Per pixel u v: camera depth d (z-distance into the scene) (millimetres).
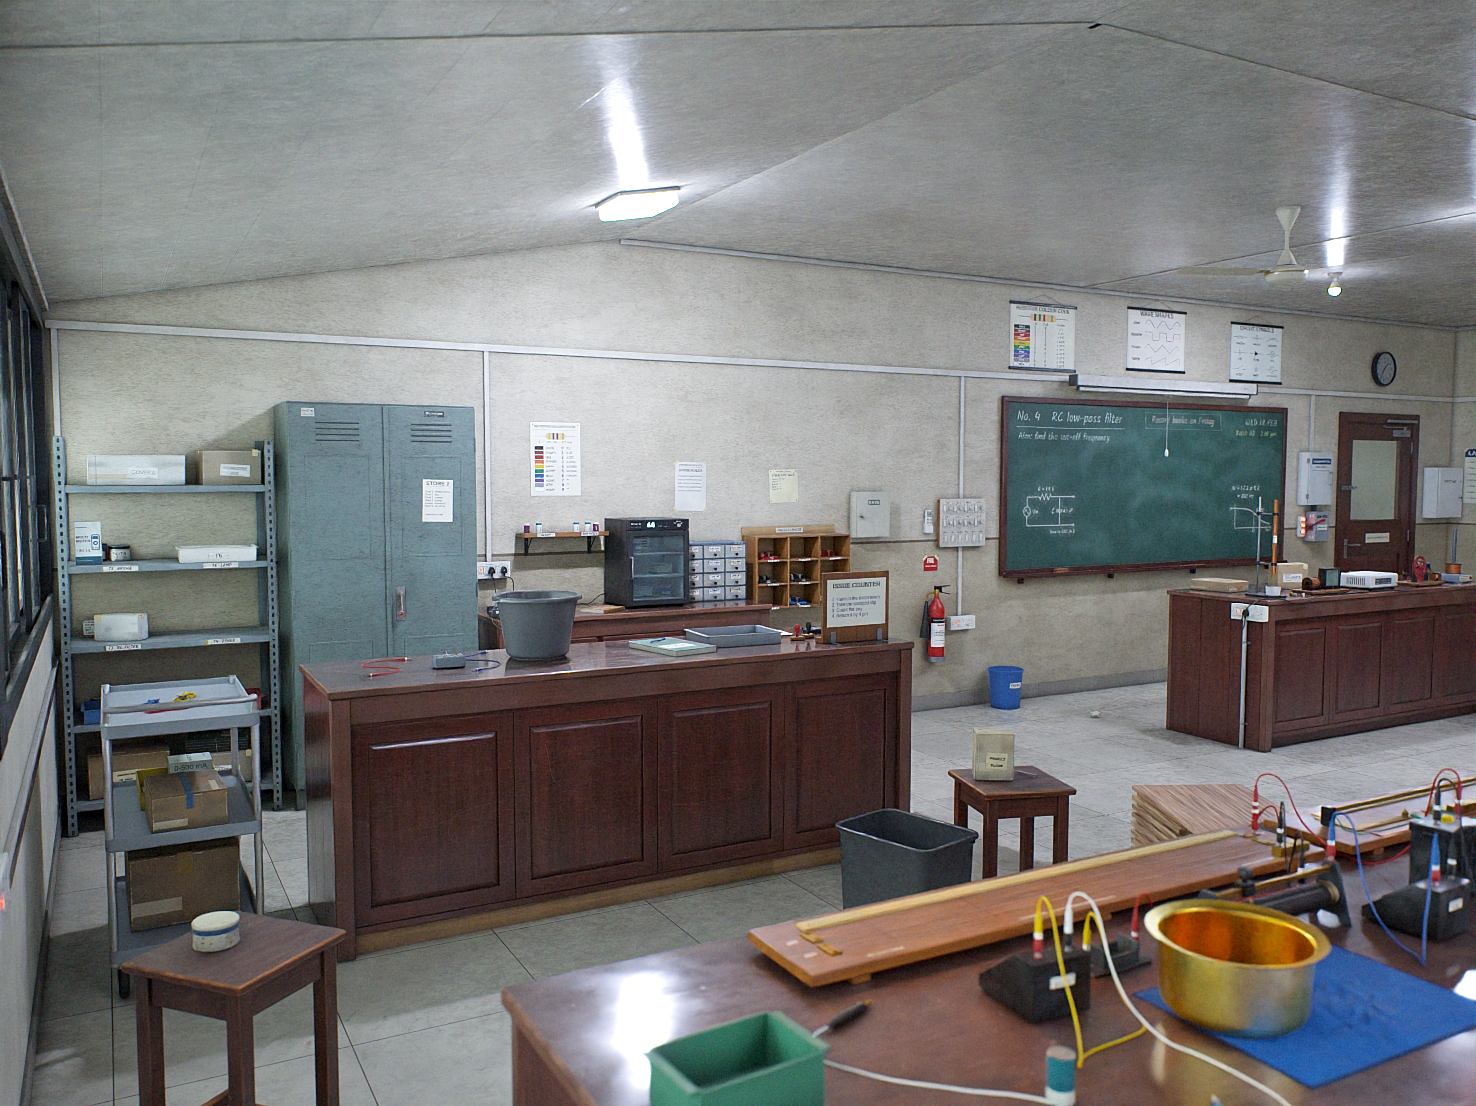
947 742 7092
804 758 4762
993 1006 1630
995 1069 1458
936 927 1823
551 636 4448
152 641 5371
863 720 4894
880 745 4945
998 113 4400
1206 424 9217
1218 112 4386
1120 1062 1475
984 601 8252
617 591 6620
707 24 2835
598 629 6263
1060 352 8456
